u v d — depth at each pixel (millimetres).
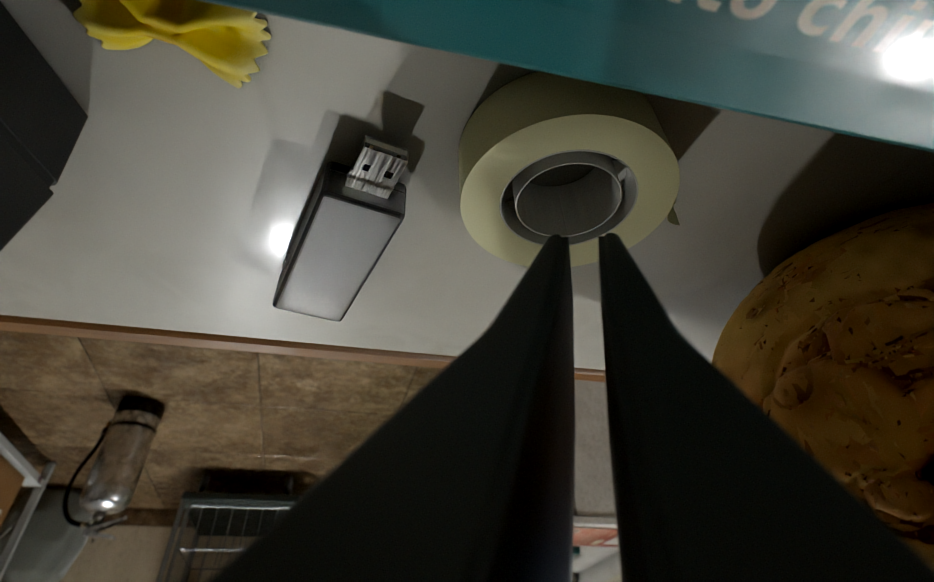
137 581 3116
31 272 177
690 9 70
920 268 128
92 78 125
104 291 186
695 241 177
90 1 110
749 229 173
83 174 147
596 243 145
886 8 71
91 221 160
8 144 106
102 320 199
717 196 161
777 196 162
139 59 122
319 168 148
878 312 121
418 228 167
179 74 125
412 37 72
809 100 82
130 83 127
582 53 75
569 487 66
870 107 83
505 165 123
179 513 2695
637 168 125
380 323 206
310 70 126
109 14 110
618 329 54
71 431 2477
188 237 167
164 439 2581
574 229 143
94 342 1923
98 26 110
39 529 2816
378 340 216
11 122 107
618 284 62
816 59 77
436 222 166
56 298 188
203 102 131
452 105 134
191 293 188
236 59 118
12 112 108
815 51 76
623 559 57
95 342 1924
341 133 139
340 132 139
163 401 2285
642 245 177
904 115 85
